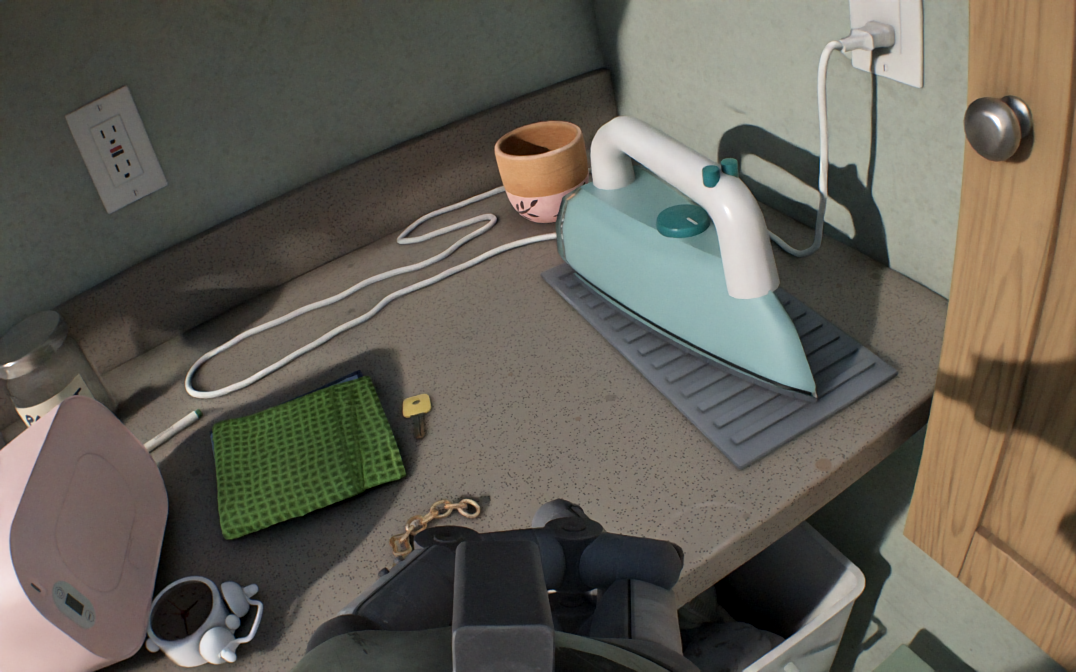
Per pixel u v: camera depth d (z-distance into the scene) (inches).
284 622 18.32
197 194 29.11
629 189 25.55
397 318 28.24
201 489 22.87
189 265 29.59
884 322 22.79
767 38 25.21
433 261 30.72
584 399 22.88
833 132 24.65
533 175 29.44
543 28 33.19
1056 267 13.23
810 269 25.71
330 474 21.42
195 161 28.45
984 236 14.40
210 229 29.78
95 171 26.27
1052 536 15.90
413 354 26.29
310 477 21.43
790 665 30.02
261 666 17.31
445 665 4.78
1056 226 12.72
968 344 16.13
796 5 23.14
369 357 26.66
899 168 22.68
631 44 32.79
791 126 26.43
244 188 30.04
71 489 17.42
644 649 5.37
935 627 30.75
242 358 28.27
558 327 25.89
